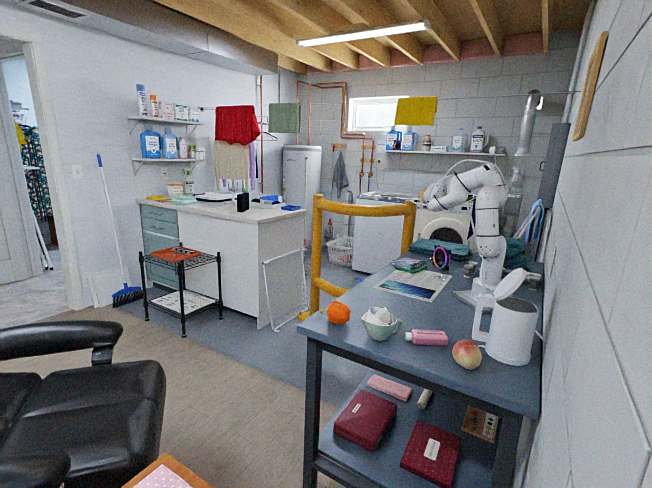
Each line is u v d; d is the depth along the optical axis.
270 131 3.218
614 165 0.573
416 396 1.751
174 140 3.350
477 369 1.036
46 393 1.107
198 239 2.972
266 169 4.753
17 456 0.752
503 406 0.924
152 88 3.254
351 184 4.909
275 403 2.005
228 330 2.776
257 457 1.657
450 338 1.202
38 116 2.650
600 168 0.714
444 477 1.298
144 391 1.152
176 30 2.828
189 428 1.811
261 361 2.390
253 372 2.271
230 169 3.813
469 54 3.773
